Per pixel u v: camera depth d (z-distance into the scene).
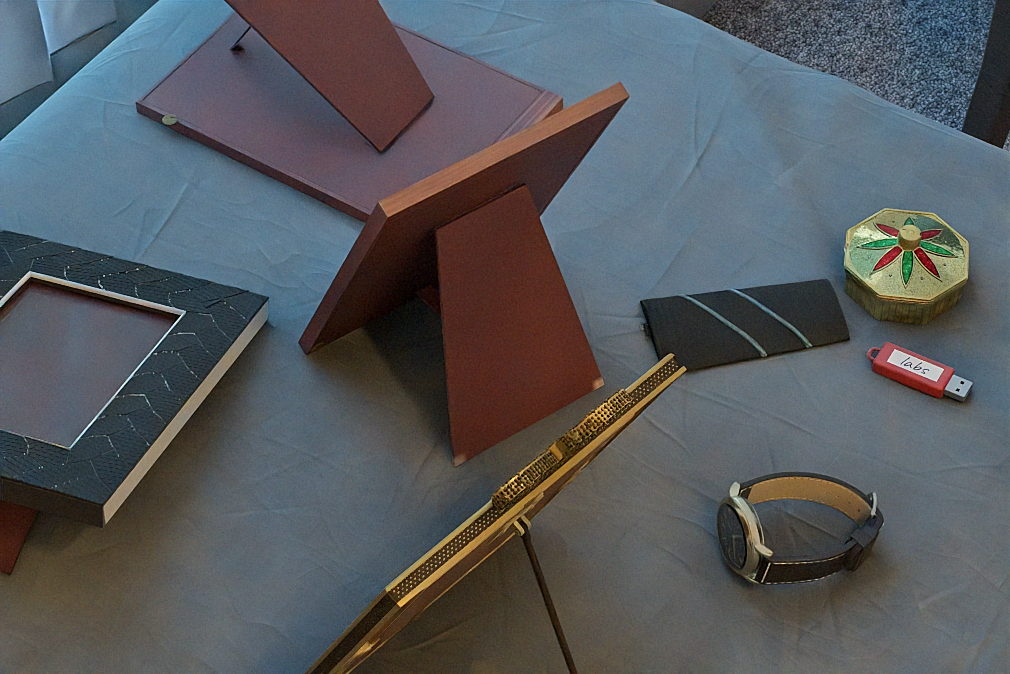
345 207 1.460
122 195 1.475
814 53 2.510
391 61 1.498
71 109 1.526
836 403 1.366
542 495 1.108
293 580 1.290
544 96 1.515
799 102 1.524
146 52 1.559
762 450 1.344
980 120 2.233
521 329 1.326
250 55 1.541
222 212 1.465
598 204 1.467
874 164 1.488
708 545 1.303
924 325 1.403
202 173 1.486
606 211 1.464
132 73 1.545
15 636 1.268
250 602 1.281
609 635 1.266
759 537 1.259
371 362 1.387
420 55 1.540
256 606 1.279
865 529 1.278
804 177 1.478
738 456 1.342
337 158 1.481
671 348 1.384
